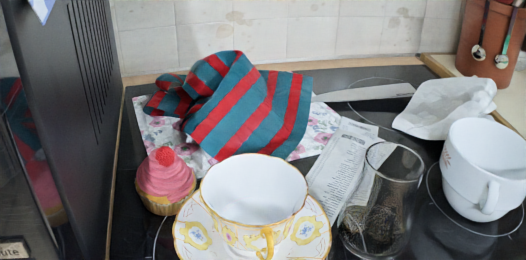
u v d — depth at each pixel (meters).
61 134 0.268
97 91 0.417
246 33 0.695
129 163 0.499
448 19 0.706
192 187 0.412
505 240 0.347
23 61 0.204
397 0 0.677
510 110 0.536
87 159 0.340
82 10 0.366
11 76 0.187
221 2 0.656
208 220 0.396
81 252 0.286
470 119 0.399
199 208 0.399
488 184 0.321
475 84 0.523
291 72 0.674
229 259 0.363
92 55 0.398
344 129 0.525
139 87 0.666
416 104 0.550
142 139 0.540
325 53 0.734
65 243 0.250
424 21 0.706
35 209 0.210
